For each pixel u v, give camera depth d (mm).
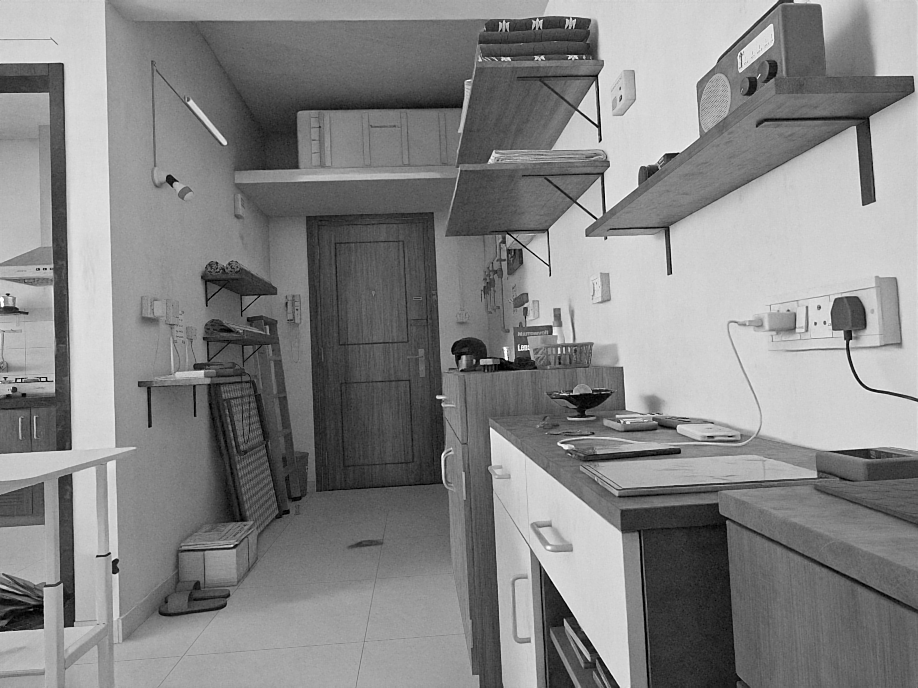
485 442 1664
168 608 2319
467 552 1649
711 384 1199
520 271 3228
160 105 2673
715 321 1172
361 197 4224
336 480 4598
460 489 1778
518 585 1246
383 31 3321
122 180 2284
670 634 586
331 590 2512
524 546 1152
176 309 2676
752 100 725
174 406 2680
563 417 1522
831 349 850
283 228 4645
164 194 2673
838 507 478
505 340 3862
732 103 851
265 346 3904
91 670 1916
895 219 729
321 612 2289
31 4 2188
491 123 2129
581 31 1767
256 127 4393
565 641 1026
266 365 3899
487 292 4452
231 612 2330
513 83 1831
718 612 591
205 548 2624
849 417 821
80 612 2109
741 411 1093
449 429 2242
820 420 880
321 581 2625
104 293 2161
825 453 691
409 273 4706
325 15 2389
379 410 4644
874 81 689
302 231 4654
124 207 2290
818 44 743
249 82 3831
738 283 1084
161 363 2563
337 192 4077
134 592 2235
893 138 726
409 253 4713
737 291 1089
